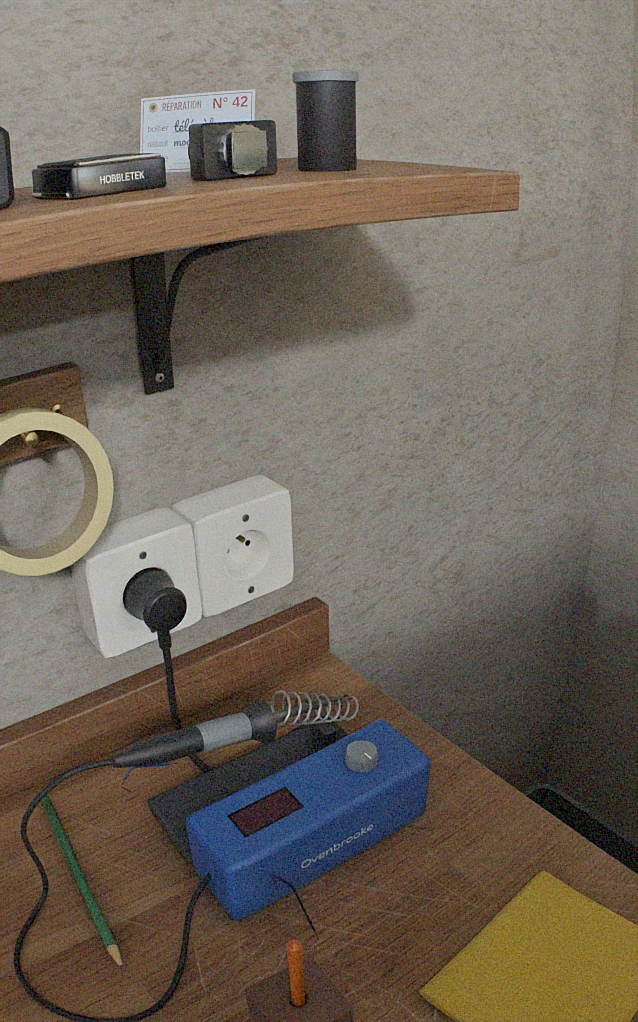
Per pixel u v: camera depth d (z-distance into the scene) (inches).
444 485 30.57
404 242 25.12
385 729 21.28
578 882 18.89
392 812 20.14
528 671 40.30
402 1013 15.86
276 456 25.01
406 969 16.96
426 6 22.14
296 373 24.35
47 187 12.92
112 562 20.92
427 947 17.50
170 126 16.90
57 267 10.92
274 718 20.63
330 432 26.04
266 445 24.62
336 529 27.78
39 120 16.87
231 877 17.23
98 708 22.99
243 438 23.99
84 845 20.48
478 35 23.80
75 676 23.14
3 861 19.76
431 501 30.42
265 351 23.36
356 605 29.85
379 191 13.96
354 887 19.29
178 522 22.17
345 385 25.73
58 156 17.51
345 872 19.75
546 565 37.54
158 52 17.93
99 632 21.46
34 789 22.32
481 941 17.22
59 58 16.52
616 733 41.66
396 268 25.30
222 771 22.27
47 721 22.29
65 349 19.52
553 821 20.90
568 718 44.50
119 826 21.17
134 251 11.57
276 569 24.68
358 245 24.04
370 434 27.19
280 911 18.64
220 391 22.89
